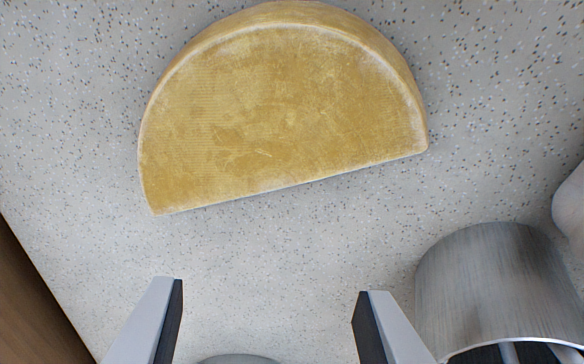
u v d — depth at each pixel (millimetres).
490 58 201
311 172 221
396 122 200
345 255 290
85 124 257
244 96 202
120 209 296
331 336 347
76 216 307
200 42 195
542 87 206
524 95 209
